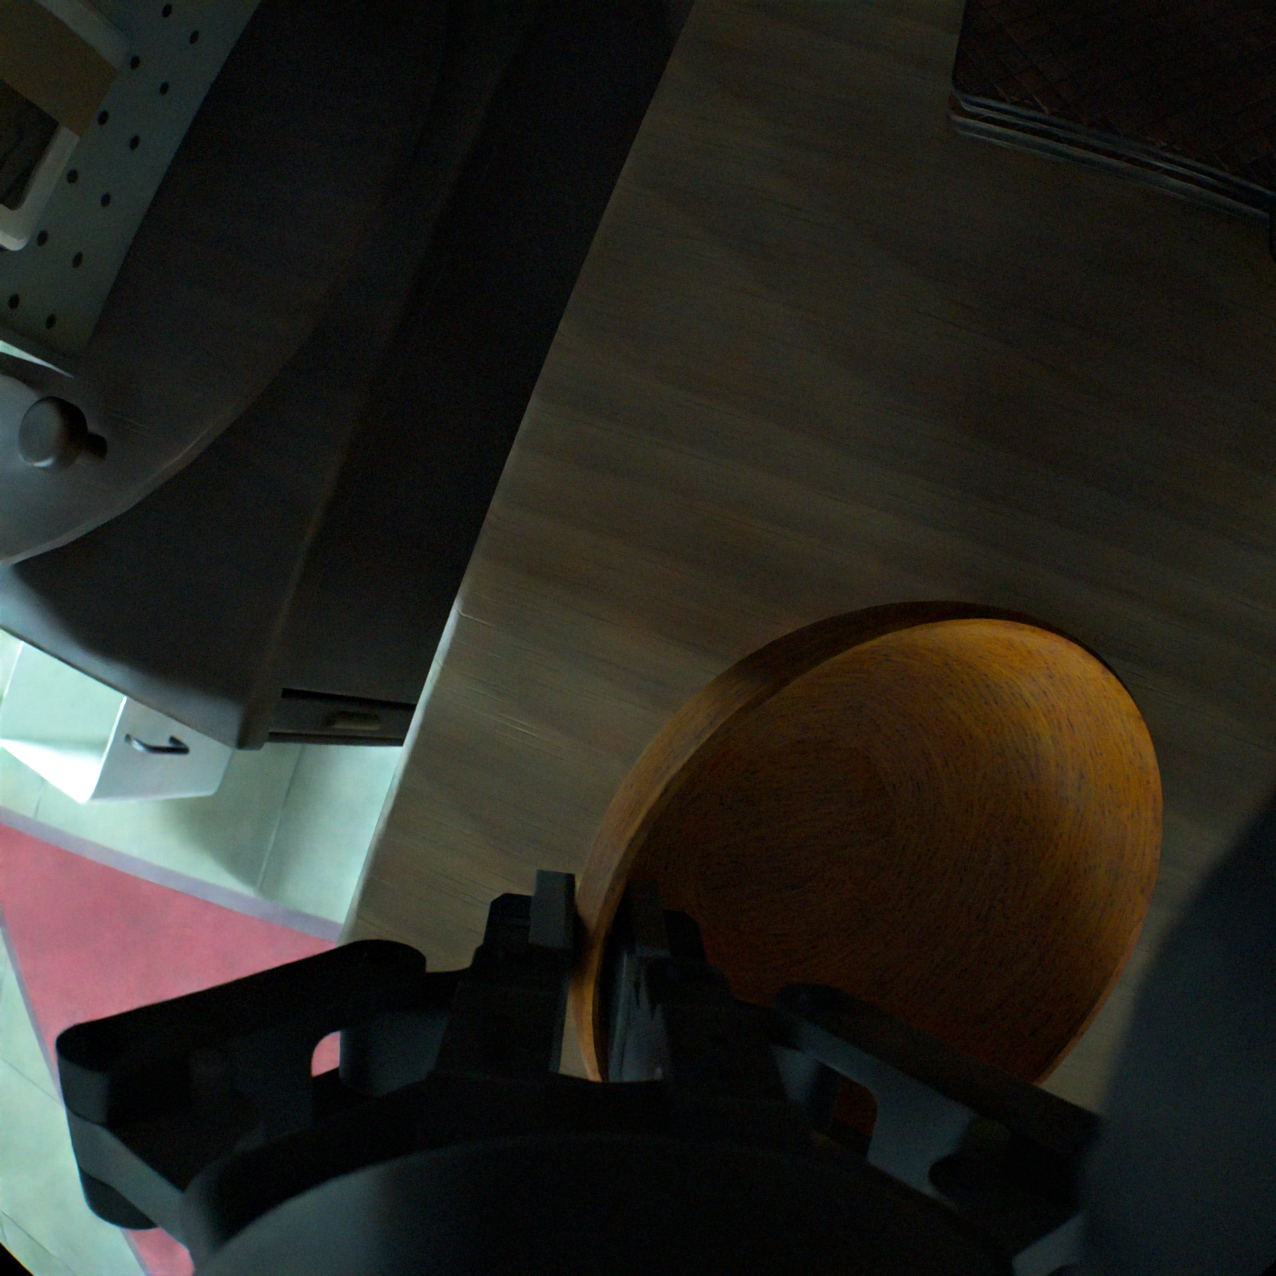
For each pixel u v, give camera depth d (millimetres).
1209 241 272
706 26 305
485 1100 107
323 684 500
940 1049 145
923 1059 142
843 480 283
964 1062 141
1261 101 251
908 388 283
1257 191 251
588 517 294
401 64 401
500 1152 72
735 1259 60
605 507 293
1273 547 261
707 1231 63
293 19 415
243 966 1221
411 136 403
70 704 1154
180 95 403
